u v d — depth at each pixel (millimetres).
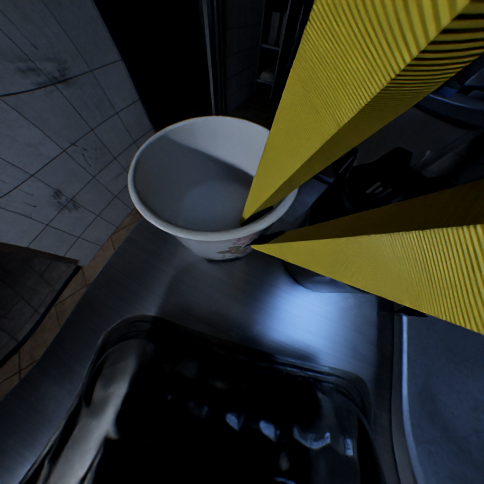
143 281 136
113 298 127
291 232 69
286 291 144
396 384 109
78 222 771
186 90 2019
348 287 87
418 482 79
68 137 560
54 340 106
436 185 76
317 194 198
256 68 1787
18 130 425
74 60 465
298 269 128
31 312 766
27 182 493
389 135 730
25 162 467
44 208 583
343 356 123
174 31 1644
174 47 1820
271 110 1926
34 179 510
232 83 1531
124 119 759
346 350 126
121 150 836
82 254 867
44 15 398
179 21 1537
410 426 88
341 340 129
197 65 2066
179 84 2107
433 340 130
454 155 944
